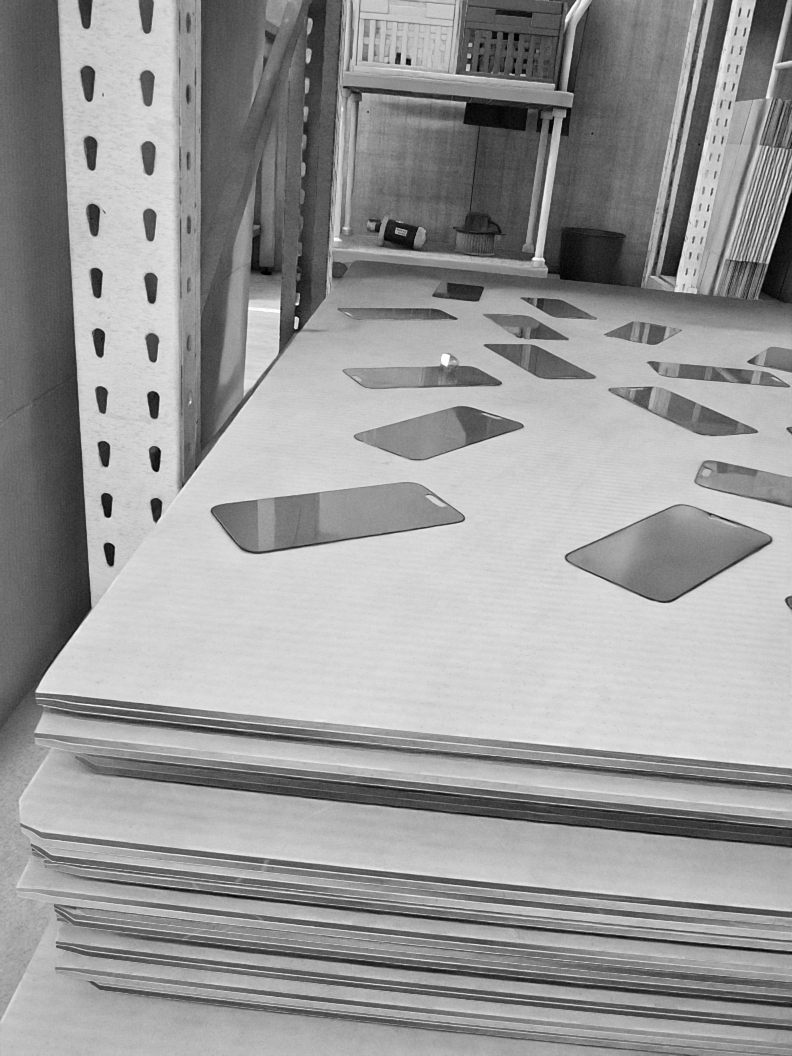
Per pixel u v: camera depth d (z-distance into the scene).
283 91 3.244
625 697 0.376
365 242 3.082
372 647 0.397
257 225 3.373
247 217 1.646
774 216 2.762
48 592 0.926
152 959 0.395
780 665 0.411
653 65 3.138
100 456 0.786
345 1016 0.399
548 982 0.397
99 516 0.807
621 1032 0.390
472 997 0.393
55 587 0.944
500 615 0.432
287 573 0.454
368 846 0.356
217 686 0.360
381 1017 0.398
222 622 0.406
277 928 0.366
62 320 0.866
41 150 0.768
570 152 3.273
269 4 3.129
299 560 0.469
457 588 0.454
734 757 0.344
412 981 0.392
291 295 1.731
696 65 3.034
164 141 0.674
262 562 0.463
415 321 1.081
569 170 3.298
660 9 3.065
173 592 0.427
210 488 0.548
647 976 0.371
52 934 0.438
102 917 0.375
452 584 0.458
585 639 0.418
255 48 1.516
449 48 2.619
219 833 0.355
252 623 0.407
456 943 0.364
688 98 3.120
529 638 0.415
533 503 0.569
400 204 3.383
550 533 0.528
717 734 0.357
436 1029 0.410
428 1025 0.398
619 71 3.153
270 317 2.704
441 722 0.350
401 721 0.349
